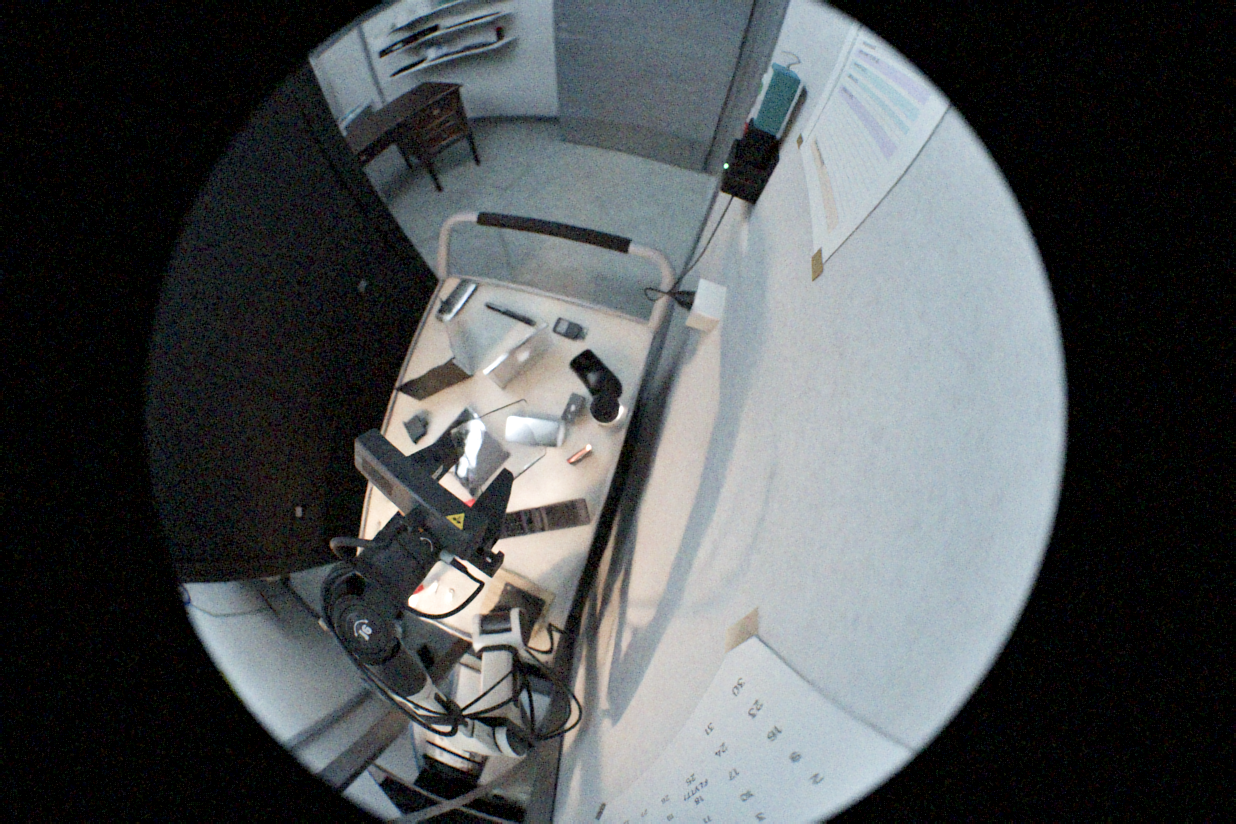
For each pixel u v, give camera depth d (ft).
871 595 0.295
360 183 1.686
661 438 2.686
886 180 0.351
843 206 0.566
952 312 0.238
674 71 3.379
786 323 0.889
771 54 0.968
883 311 0.432
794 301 0.855
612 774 0.660
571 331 2.500
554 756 1.461
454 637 4.488
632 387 2.492
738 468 0.984
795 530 0.571
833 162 0.586
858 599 0.318
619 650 1.534
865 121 0.332
